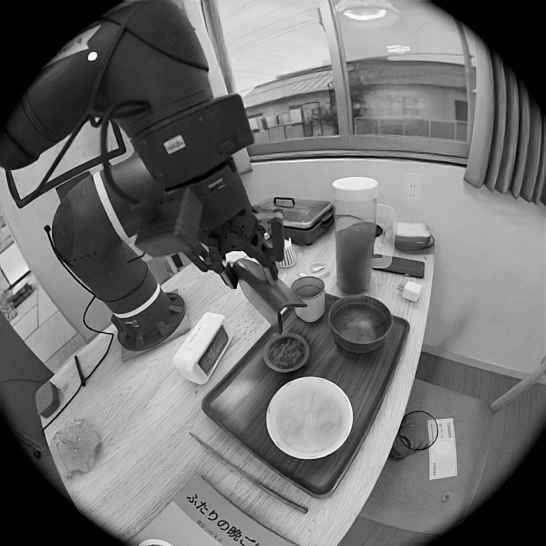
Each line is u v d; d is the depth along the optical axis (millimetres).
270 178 1007
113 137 328
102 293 397
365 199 384
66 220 261
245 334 482
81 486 202
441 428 415
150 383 405
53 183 284
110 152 336
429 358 997
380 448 255
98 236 300
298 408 312
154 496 222
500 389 720
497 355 764
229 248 258
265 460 260
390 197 747
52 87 71
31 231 968
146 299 467
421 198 675
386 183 727
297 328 466
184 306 565
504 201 497
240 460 275
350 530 476
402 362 359
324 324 462
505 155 399
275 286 304
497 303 671
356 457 253
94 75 87
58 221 259
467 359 883
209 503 210
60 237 270
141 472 254
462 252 682
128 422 332
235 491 235
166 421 335
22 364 617
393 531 420
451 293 792
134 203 129
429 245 603
